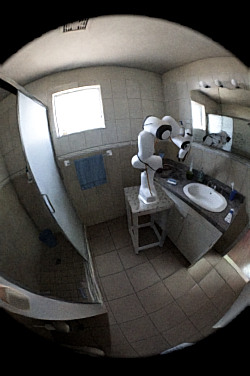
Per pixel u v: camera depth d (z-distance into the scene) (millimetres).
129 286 859
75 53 351
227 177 778
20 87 207
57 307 174
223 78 276
